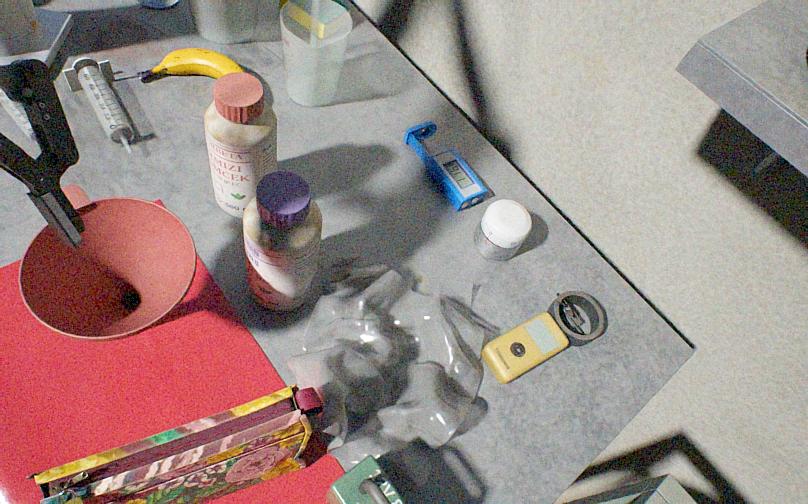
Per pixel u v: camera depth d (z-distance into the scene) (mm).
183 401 546
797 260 626
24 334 549
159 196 663
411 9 939
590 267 737
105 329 460
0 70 291
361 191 727
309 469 536
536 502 564
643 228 771
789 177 592
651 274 798
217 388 559
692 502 627
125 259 521
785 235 623
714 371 789
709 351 780
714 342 766
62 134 313
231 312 604
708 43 409
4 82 293
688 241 724
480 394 613
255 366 578
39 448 498
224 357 577
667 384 874
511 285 697
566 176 839
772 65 410
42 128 321
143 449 412
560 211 884
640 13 635
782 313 669
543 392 629
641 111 691
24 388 523
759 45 421
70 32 772
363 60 862
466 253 709
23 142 665
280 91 792
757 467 810
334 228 689
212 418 435
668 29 619
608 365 664
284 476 529
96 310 491
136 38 791
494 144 933
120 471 402
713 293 731
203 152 710
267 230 498
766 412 753
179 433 423
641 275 813
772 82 398
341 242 680
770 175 606
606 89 716
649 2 622
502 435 593
